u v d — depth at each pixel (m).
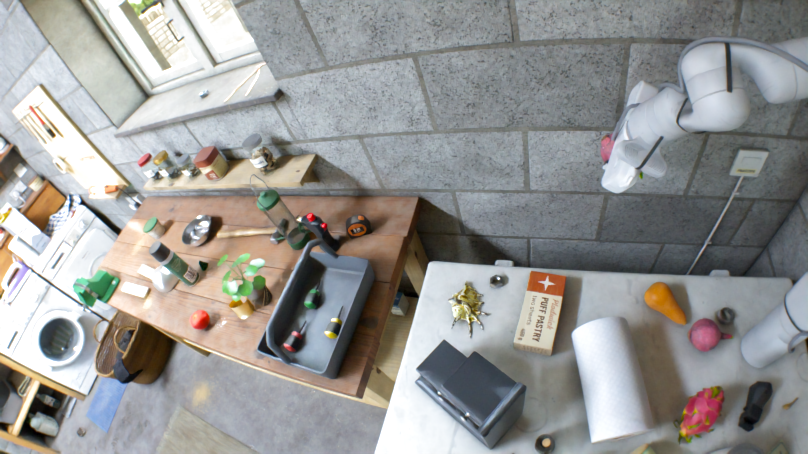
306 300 0.974
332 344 0.901
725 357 0.596
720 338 0.594
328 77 0.879
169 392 1.956
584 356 0.644
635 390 0.549
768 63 0.260
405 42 0.747
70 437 1.894
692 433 0.515
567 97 0.735
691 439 0.505
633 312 0.744
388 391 1.067
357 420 1.583
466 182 1.047
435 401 0.761
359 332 0.908
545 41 0.653
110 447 1.779
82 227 2.148
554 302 0.785
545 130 0.825
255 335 0.992
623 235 1.018
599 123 0.757
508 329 0.826
